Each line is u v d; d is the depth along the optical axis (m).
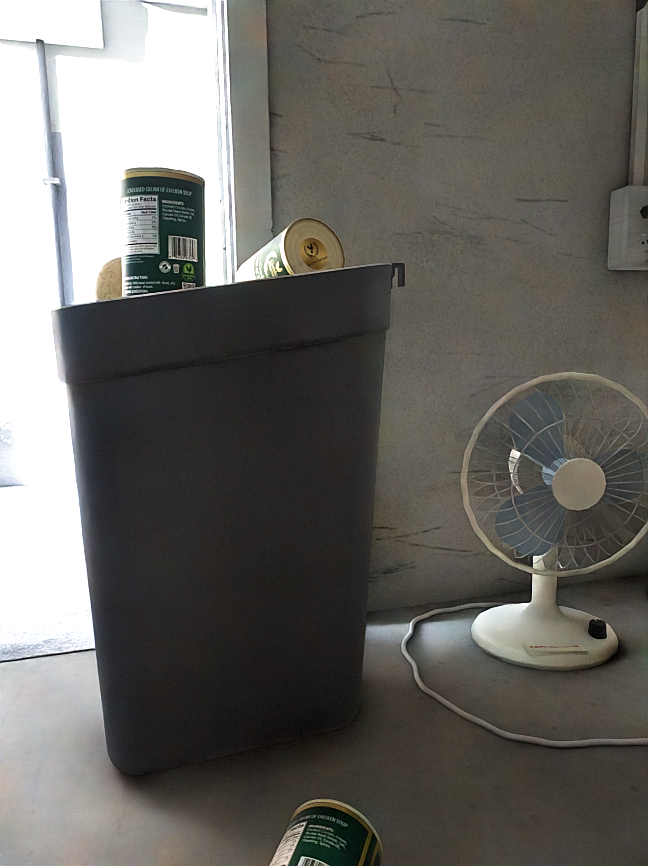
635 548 1.152
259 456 0.610
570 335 1.053
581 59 0.989
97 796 0.617
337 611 0.669
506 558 0.832
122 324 0.540
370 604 1.025
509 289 1.012
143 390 0.563
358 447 0.644
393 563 1.025
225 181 0.889
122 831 0.572
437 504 1.032
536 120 0.983
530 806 0.593
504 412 1.041
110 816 0.591
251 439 0.605
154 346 0.552
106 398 0.554
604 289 1.058
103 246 1.991
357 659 0.693
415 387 0.992
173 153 2.007
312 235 0.683
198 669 0.626
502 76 0.958
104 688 0.616
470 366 1.012
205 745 0.643
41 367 1.992
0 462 1.999
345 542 0.658
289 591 0.646
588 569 0.837
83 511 0.584
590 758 0.659
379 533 1.011
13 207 1.909
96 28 1.812
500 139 0.972
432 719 0.732
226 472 0.602
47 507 1.738
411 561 1.034
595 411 1.087
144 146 1.982
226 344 0.573
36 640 0.943
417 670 0.830
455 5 0.924
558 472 0.774
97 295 0.669
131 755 0.620
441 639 0.927
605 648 0.850
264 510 0.621
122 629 0.595
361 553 0.670
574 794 0.607
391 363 0.976
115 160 1.965
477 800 0.602
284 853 0.455
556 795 0.606
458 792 0.613
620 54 1.005
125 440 0.565
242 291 0.570
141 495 0.578
